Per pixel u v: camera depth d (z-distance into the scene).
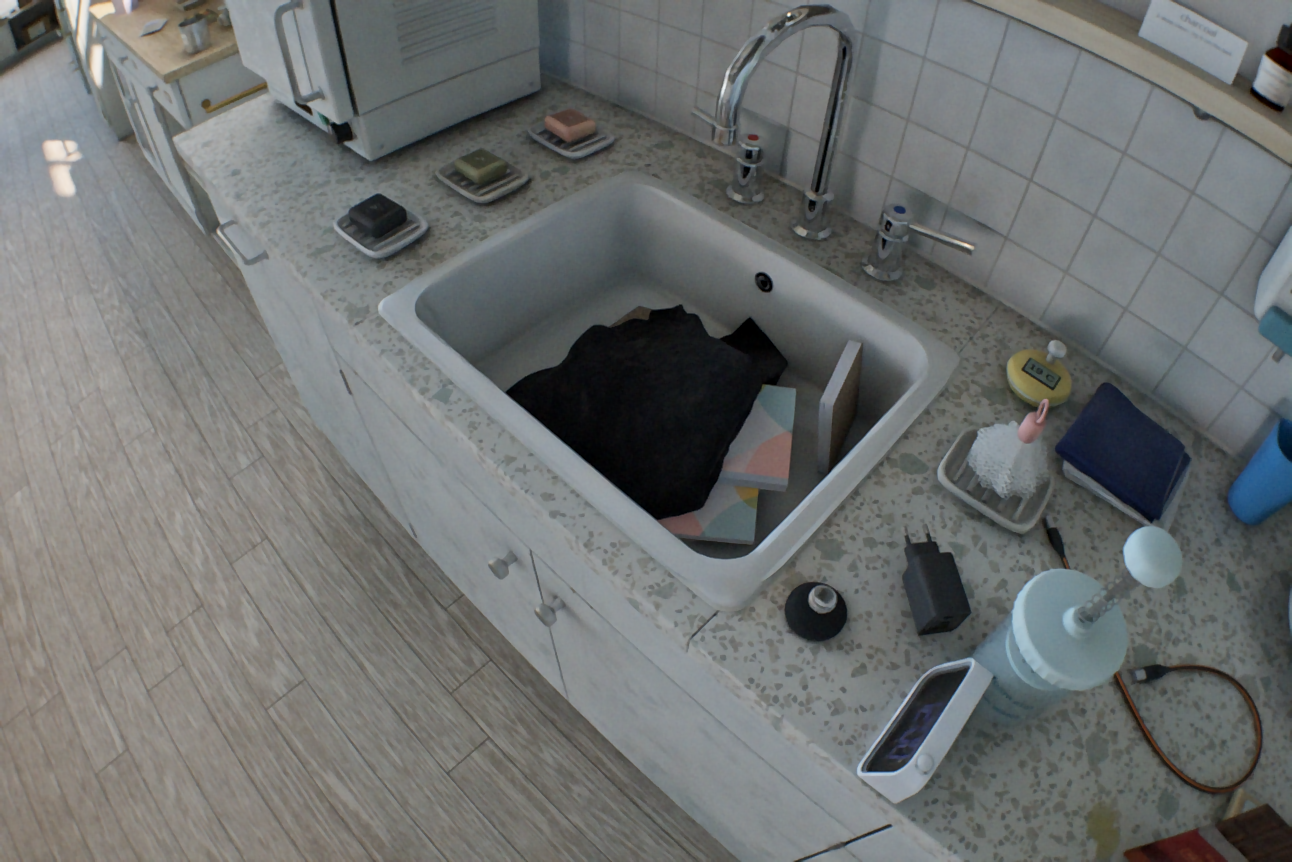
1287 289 0.431
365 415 1.004
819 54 0.725
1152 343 0.633
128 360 1.781
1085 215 0.616
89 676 1.193
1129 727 0.443
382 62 0.777
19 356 1.783
